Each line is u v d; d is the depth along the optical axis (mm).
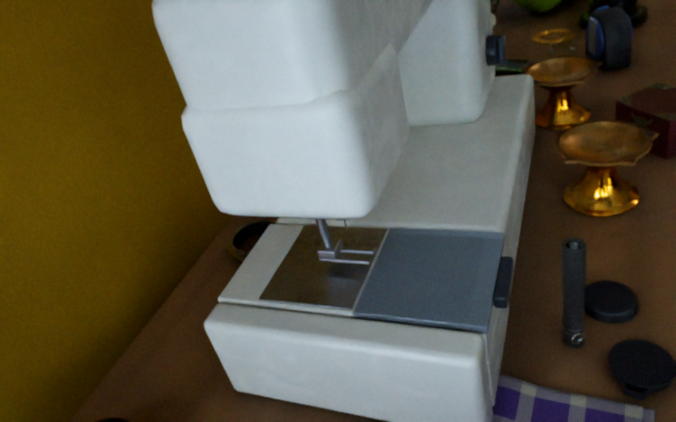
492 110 533
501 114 522
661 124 514
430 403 334
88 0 508
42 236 468
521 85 563
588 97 661
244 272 415
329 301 364
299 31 241
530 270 450
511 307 423
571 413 339
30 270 459
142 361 473
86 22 506
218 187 307
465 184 440
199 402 421
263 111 269
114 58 537
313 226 441
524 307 420
